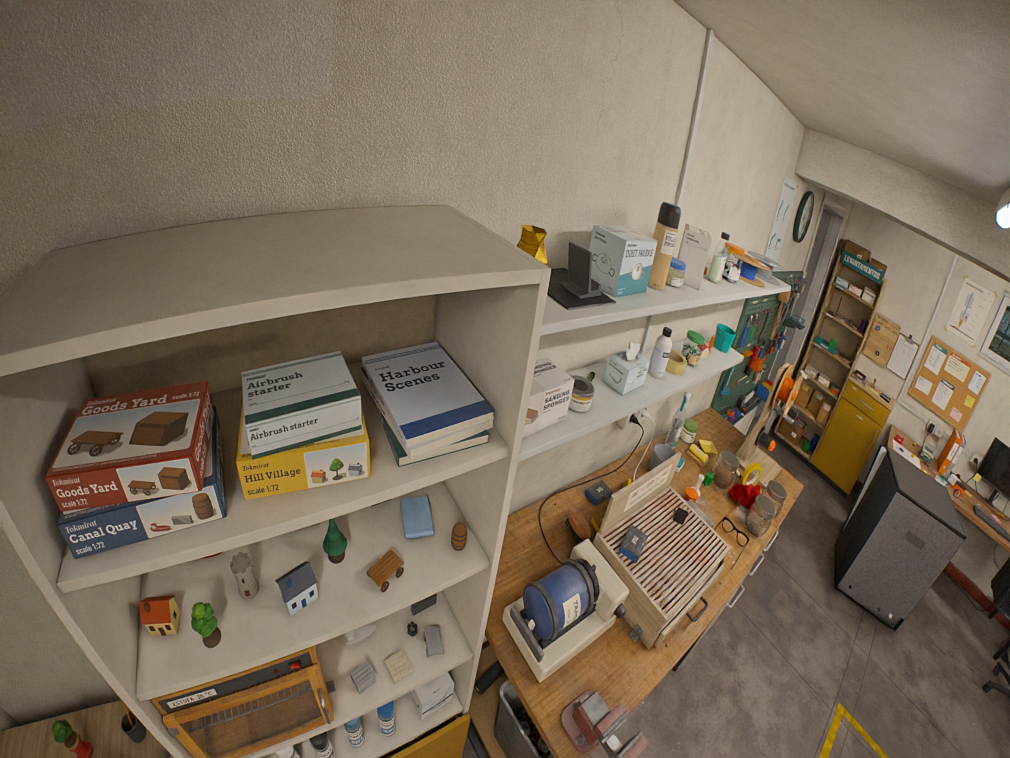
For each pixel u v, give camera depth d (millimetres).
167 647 537
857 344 3073
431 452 652
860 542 2124
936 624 1933
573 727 844
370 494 576
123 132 441
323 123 622
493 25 703
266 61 528
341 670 901
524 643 967
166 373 613
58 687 654
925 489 1851
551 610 892
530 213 948
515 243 961
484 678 1572
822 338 3314
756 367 2321
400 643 991
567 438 1024
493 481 775
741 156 1389
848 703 1600
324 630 652
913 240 2461
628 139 1021
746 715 1632
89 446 381
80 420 408
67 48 343
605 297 928
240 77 515
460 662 985
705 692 1748
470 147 795
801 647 1922
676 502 1360
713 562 1187
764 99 1338
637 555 1102
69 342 267
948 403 2315
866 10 490
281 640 616
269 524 498
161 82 447
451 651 998
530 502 1477
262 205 621
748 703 1682
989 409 1999
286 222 596
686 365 1453
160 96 455
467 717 1153
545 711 882
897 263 2627
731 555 1324
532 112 835
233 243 498
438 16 643
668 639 1057
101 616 424
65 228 432
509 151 847
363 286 433
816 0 561
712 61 1078
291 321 725
